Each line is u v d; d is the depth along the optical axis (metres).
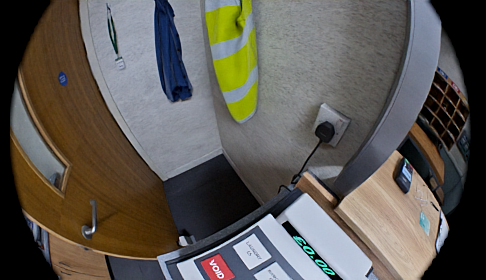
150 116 0.919
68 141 0.217
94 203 0.228
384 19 0.073
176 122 1.096
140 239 0.427
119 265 0.497
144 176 0.944
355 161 0.200
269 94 0.499
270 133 0.605
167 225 0.850
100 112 0.536
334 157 0.337
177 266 0.166
